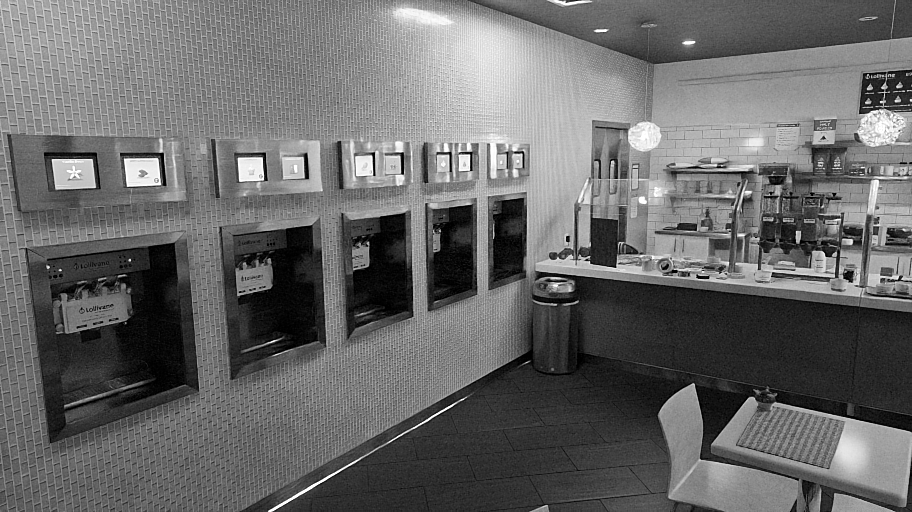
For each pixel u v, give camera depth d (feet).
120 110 8.109
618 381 16.484
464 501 10.893
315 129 10.791
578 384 16.296
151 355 9.631
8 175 7.176
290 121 10.337
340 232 11.487
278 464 10.763
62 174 7.561
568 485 11.378
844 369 14.156
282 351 10.632
